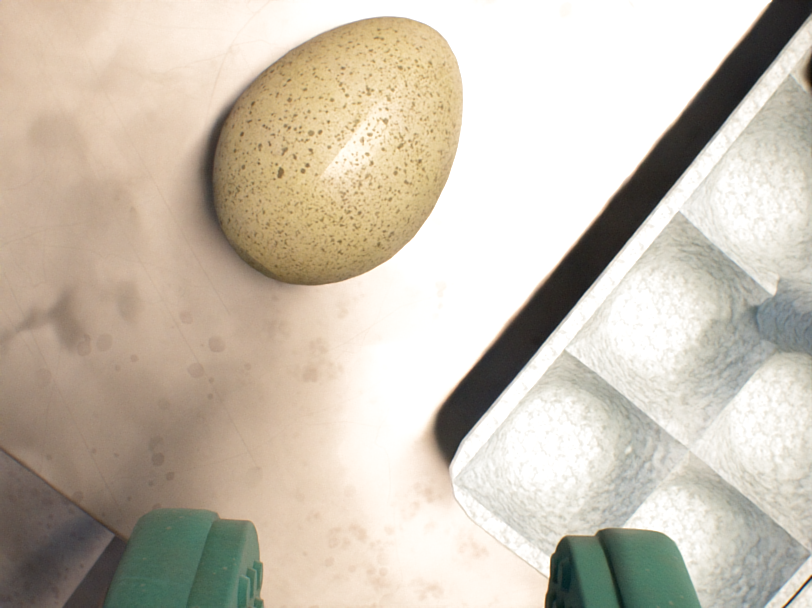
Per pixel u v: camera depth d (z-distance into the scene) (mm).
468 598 336
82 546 1285
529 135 313
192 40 309
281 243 265
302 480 330
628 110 311
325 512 332
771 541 307
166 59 310
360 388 325
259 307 322
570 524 312
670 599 84
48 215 318
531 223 317
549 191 315
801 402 320
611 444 319
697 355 315
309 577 335
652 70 309
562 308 321
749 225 312
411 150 263
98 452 330
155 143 314
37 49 310
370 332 323
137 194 317
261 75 273
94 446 329
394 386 325
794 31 307
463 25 308
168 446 329
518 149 313
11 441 330
